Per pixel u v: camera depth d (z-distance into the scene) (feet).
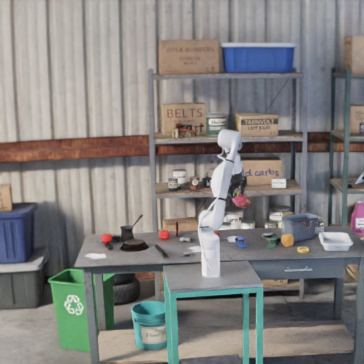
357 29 18.640
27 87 18.060
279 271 12.839
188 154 18.696
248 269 11.997
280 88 18.998
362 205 18.384
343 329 14.818
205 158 19.405
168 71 16.460
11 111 18.215
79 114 18.518
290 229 13.567
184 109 17.414
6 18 17.319
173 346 11.342
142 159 19.186
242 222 18.227
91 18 17.658
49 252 19.753
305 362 14.953
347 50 17.401
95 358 13.005
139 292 18.600
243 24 18.235
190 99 18.776
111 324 15.625
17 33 17.597
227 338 14.361
